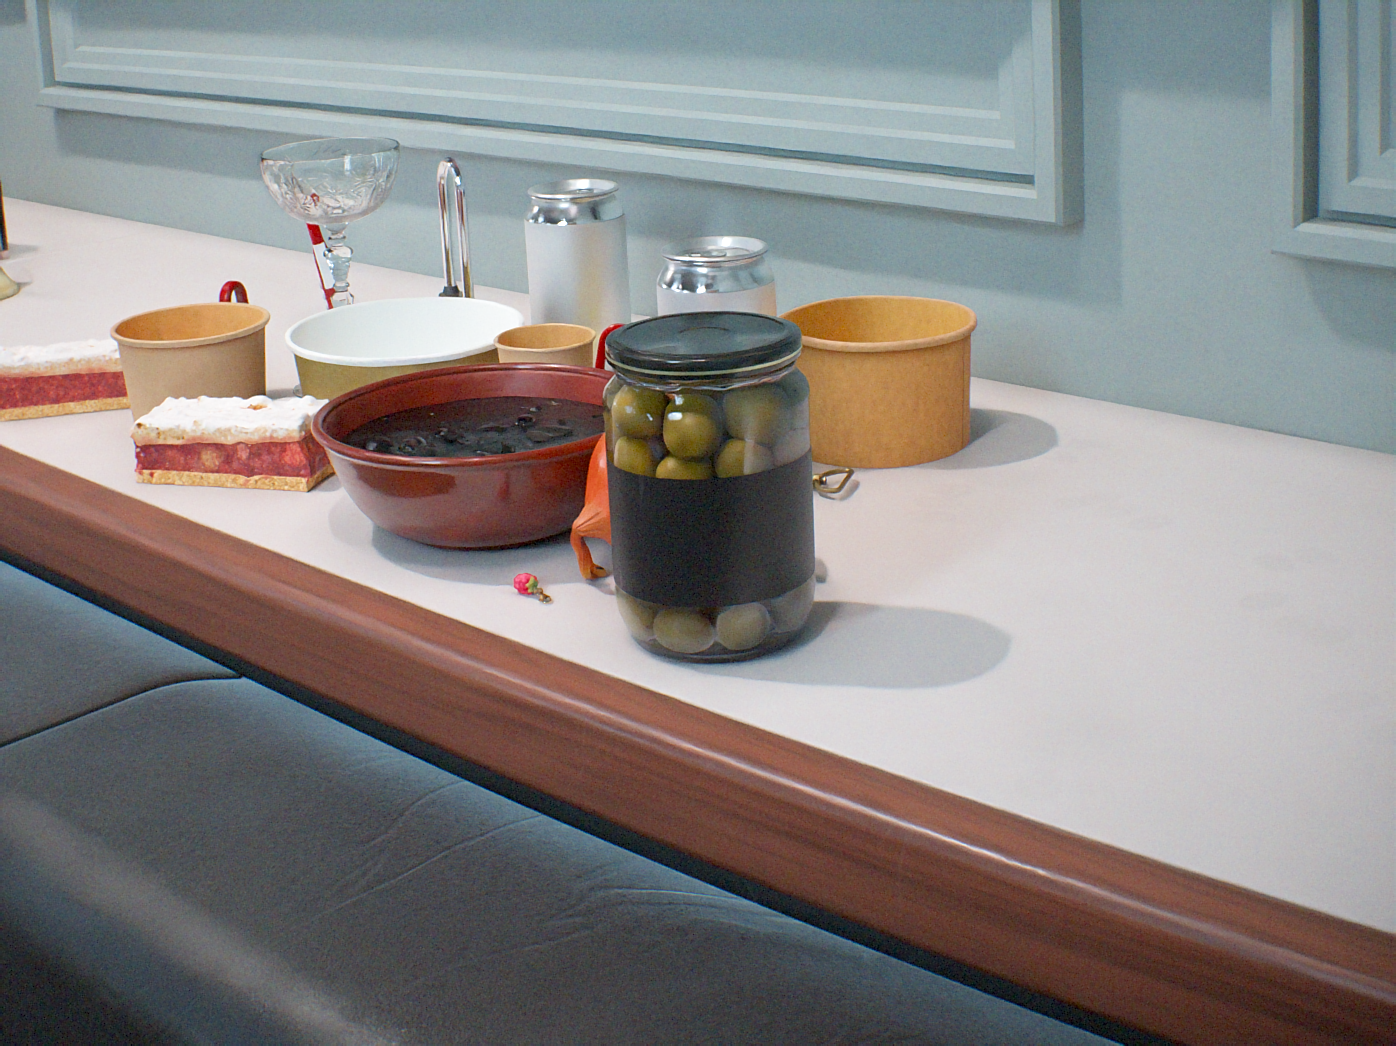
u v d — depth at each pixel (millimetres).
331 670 984
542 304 1352
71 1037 814
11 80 2154
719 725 829
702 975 731
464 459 997
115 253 1864
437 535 1031
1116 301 1227
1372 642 865
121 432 1295
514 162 1593
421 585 1009
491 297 1607
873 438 1143
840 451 1151
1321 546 982
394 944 767
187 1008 759
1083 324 1248
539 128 1559
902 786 765
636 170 1459
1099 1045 679
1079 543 1012
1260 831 712
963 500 1086
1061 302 1256
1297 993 622
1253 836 709
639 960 745
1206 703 821
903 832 737
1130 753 783
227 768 922
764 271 1141
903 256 1339
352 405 1121
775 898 803
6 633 1087
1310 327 1134
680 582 880
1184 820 726
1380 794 729
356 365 1217
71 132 2080
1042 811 743
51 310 1649
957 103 1282
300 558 1055
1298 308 1138
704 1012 707
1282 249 1107
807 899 779
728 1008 709
